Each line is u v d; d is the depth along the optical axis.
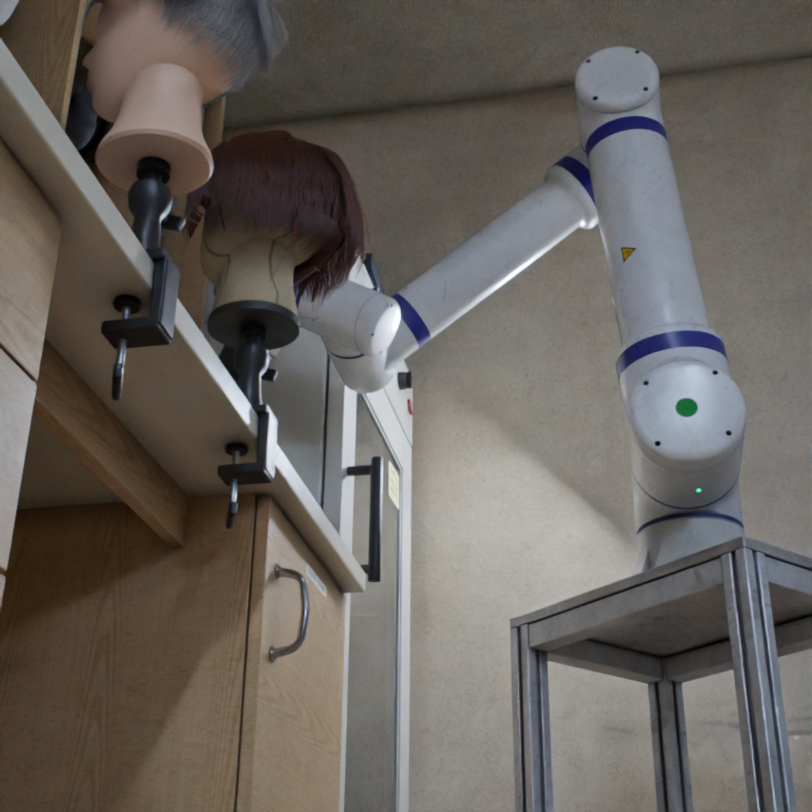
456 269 2.142
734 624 1.608
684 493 1.816
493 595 2.688
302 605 1.626
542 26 3.075
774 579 1.646
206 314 2.355
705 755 2.455
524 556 2.713
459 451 2.857
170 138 1.276
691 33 3.088
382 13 3.044
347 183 1.620
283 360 2.274
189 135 1.284
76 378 1.374
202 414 1.463
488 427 2.869
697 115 3.141
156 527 1.589
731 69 3.183
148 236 1.259
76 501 1.701
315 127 3.374
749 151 3.062
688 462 1.723
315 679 1.803
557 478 2.779
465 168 3.212
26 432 1.019
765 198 2.993
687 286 1.878
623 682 2.550
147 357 1.344
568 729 2.530
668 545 1.860
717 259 2.945
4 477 0.978
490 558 2.726
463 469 2.834
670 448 1.726
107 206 1.138
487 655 2.632
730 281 2.912
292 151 1.623
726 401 1.742
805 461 2.682
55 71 1.846
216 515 1.661
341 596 1.991
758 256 2.927
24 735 1.577
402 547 2.620
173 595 1.622
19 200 1.040
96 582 1.653
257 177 1.596
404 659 2.542
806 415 2.728
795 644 1.882
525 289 3.014
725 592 1.635
